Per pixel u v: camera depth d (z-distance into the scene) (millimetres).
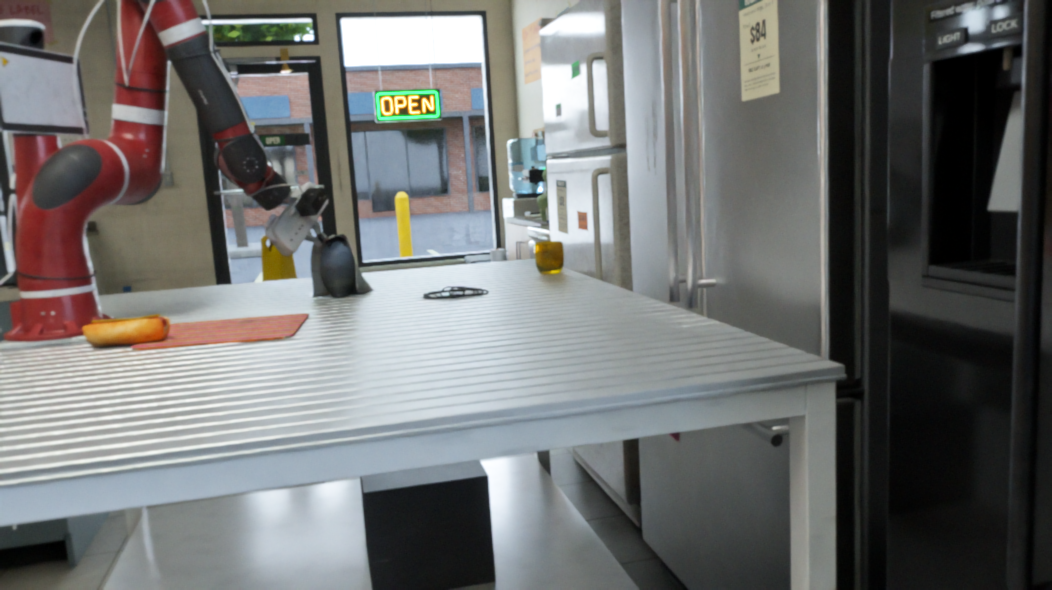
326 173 6688
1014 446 969
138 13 1758
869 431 1450
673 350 1266
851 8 1336
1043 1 883
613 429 1057
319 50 6538
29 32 1608
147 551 2194
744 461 1728
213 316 1873
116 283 6423
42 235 1613
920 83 1152
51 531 2623
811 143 1387
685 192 1740
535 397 1051
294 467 968
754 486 1695
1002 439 1068
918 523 1242
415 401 1066
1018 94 1084
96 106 6225
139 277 6456
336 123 6642
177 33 1636
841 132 1362
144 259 6446
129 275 6437
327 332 1590
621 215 2504
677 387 1064
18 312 1673
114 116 1790
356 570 2018
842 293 1403
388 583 1859
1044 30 887
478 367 1234
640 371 1151
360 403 1072
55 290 1650
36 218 1603
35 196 1598
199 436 977
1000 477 1077
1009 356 1044
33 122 1618
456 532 1881
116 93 1780
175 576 2043
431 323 1623
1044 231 925
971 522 1135
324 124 6623
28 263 1629
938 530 1201
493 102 6910
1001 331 1053
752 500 1709
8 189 2467
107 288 6413
